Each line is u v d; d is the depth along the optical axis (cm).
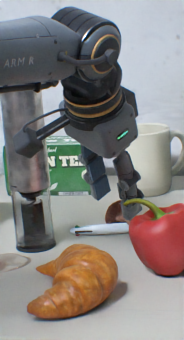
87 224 120.0
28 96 106.1
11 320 90.6
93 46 91.2
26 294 97.3
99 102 97.3
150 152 128.0
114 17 139.0
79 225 119.9
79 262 91.9
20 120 106.5
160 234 96.2
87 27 91.1
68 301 88.7
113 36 92.5
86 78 93.4
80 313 91.0
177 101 139.1
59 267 94.0
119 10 138.4
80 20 92.1
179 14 135.6
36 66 87.3
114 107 98.2
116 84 95.3
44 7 142.2
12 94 105.9
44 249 110.6
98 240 113.2
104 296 92.1
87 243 112.4
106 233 114.7
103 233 114.7
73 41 89.5
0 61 83.5
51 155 133.4
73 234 116.3
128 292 95.5
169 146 130.3
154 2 136.3
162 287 96.0
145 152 127.9
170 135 132.1
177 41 136.7
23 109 106.2
